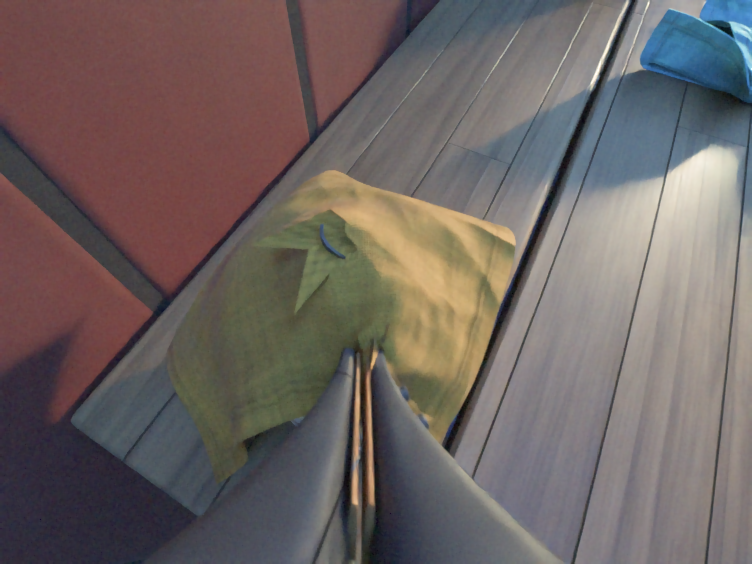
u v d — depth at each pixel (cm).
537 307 20.8
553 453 17.3
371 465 6.0
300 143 26.9
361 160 26.3
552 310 20.7
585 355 19.5
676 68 30.0
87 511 23.0
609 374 19.0
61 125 13.4
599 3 36.2
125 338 20.1
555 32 33.8
